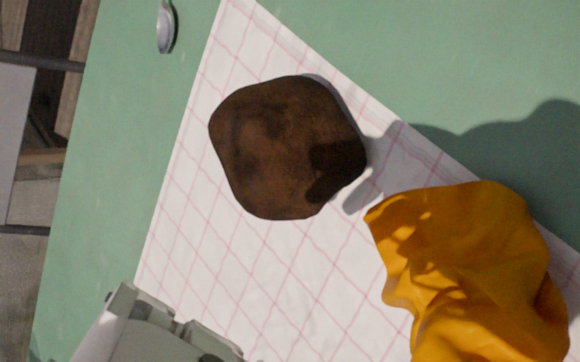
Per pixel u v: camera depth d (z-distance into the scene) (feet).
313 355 1.471
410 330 1.261
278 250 1.531
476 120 1.123
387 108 1.264
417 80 1.209
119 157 2.078
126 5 1.982
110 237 2.168
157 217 1.925
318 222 1.427
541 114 1.033
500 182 1.098
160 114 1.876
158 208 1.917
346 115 1.343
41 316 2.716
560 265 1.025
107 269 2.204
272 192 1.242
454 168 1.161
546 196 1.038
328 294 1.421
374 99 1.285
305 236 1.461
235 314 1.675
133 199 2.030
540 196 1.045
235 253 1.655
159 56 1.859
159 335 0.335
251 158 1.228
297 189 1.242
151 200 1.948
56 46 8.184
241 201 1.298
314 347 1.466
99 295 2.268
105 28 2.093
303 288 1.478
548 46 1.014
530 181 1.057
